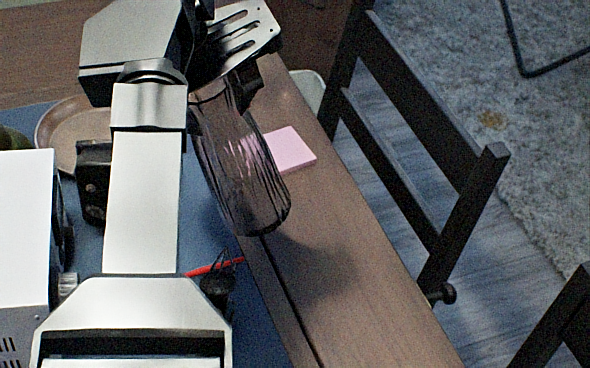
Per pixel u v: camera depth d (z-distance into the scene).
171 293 0.427
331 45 2.162
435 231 1.190
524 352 1.027
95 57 0.510
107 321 0.416
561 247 2.084
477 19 2.769
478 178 1.070
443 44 2.647
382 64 1.265
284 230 1.064
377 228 1.080
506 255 2.069
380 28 1.263
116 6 0.532
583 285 0.921
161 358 0.409
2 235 0.831
